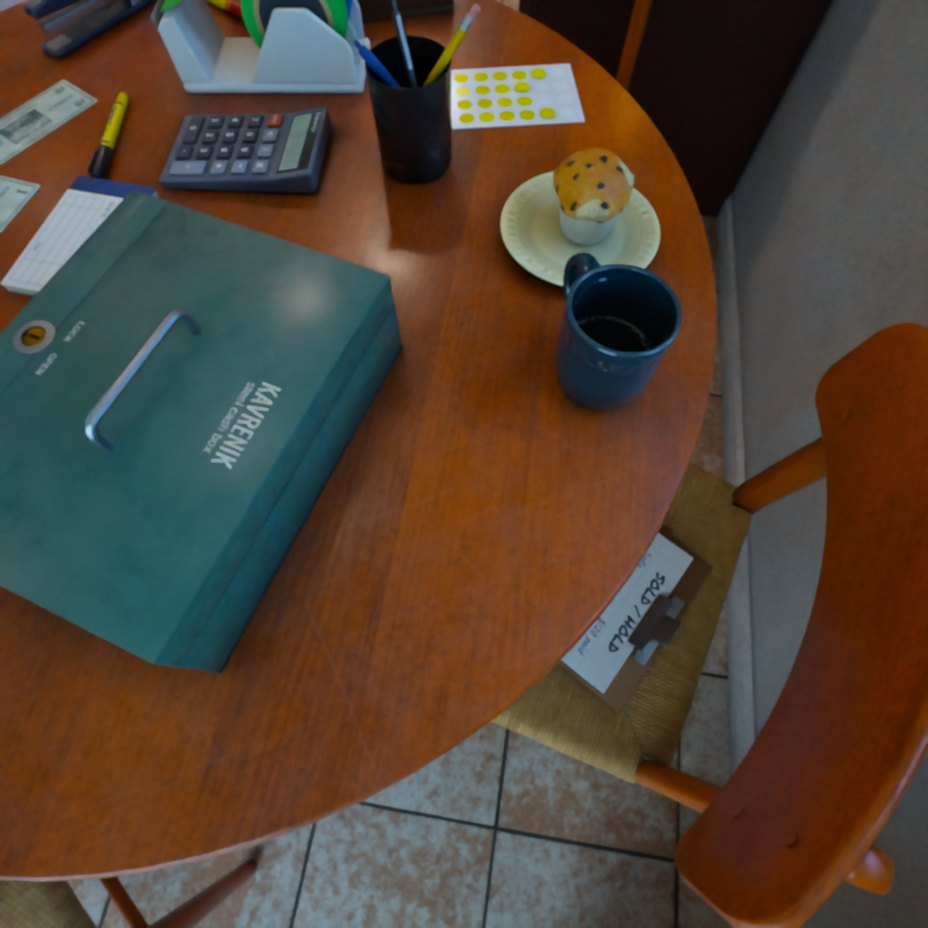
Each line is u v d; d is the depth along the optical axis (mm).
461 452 451
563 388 460
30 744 368
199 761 364
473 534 424
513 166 582
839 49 1023
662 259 531
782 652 927
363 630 397
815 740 406
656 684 666
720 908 352
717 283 1472
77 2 656
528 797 1005
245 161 559
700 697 1070
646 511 431
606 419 463
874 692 388
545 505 433
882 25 890
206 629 342
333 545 421
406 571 413
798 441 976
